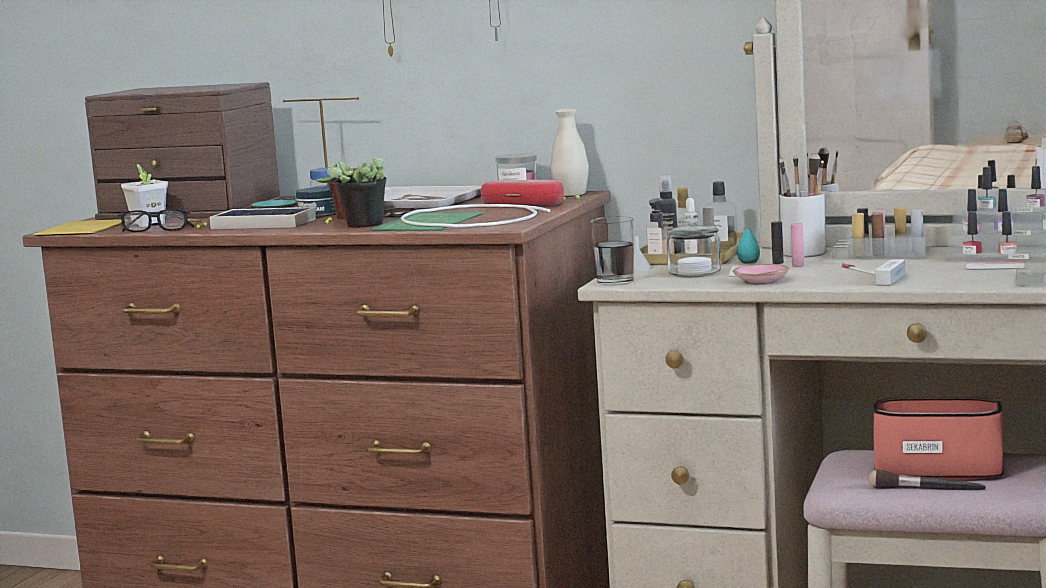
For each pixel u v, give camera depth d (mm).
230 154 3110
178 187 3145
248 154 3176
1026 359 2498
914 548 2527
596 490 3118
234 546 3048
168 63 3444
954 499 2502
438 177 3280
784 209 2861
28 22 3545
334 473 2941
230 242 2904
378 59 3275
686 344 2682
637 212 3150
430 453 2865
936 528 2491
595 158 3158
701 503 2728
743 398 2667
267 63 3363
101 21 3481
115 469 3108
